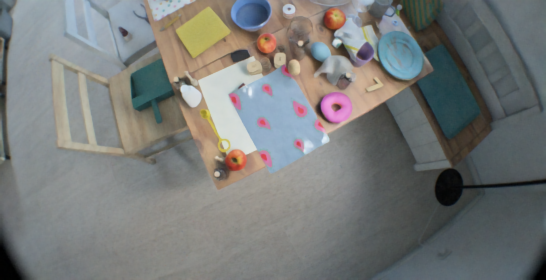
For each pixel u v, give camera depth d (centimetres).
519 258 66.0
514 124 104.9
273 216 153.7
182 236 149.9
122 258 144.3
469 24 112.2
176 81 84.1
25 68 179.5
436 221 150.3
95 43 109.9
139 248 146.8
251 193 157.0
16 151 160.0
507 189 121.6
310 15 100.3
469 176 156.8
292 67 90.2
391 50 95.0
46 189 153.5
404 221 151.3
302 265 146.0
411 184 157.0
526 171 101.9
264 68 92.8
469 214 138.5
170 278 142.5
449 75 125.4
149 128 120.0
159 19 100.7
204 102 92.4
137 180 157.9
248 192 157.1
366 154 162.1
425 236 148.1
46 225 146.0
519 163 107.0
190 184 158.0
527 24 75.2
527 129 95.7
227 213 154.0
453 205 152.4
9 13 200.4
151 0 103.2
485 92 120.8
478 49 113.8
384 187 157.0
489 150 132.1
